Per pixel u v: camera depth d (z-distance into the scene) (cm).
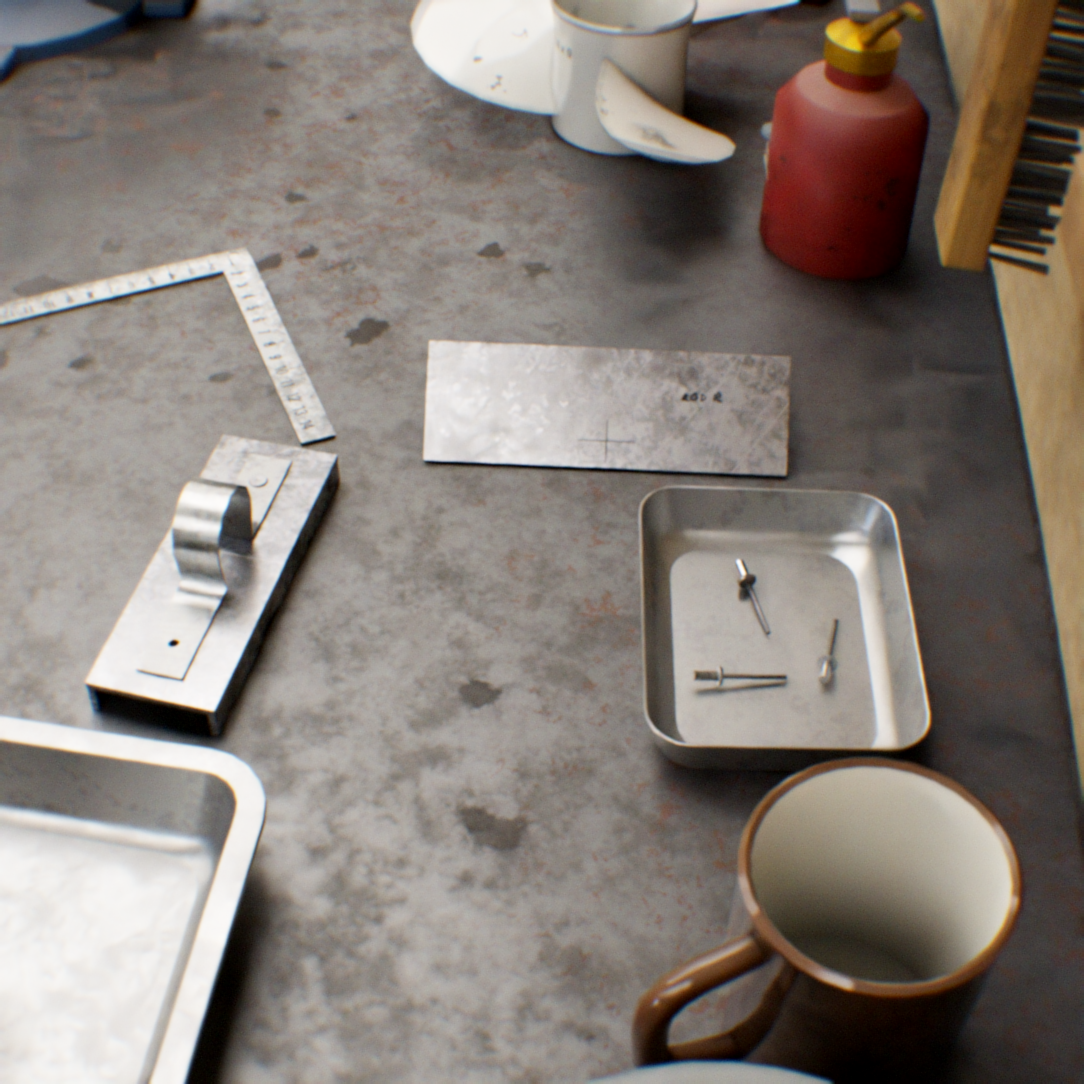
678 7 86.5
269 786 57.5
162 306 77.1
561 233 82.1
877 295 79.1
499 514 67.6
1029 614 64.3
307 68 93.8
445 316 76.9
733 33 98.2
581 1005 51.7
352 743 59.0
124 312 76.8
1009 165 47.6
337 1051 50.2
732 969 43.8
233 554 63.5
